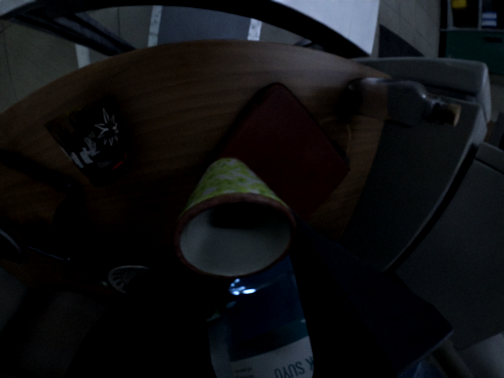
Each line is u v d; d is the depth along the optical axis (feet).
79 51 1.193
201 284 0.234
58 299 0.439
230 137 0.377
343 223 0.854
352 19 0.353
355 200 0.764
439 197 0.534
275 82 0.340
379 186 0.950
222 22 1.210
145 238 0.508
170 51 0.260
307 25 0.402
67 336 0.319
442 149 0.484
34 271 0.400
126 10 1.158
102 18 1.078
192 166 0.426
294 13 0.341
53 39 0.866
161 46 0.248
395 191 0.824
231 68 0.320
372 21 0.360
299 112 0.381
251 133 0.379
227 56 0.301
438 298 0.527
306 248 0.173
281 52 0.322
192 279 0.208
